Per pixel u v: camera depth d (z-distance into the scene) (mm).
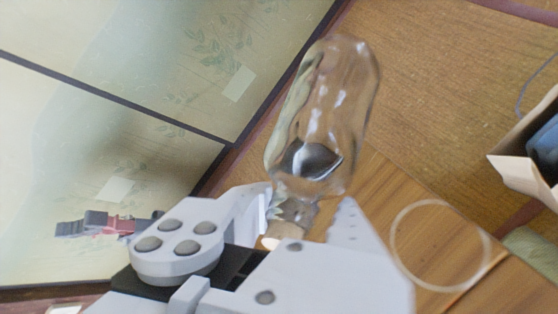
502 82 960
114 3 952
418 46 1120
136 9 985
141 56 1061
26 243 1290
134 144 1264
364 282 79
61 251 1387
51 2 892
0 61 943
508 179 802
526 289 263
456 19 1073
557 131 634
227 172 1504
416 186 320
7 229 1223
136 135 1247
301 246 94
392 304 76
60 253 1390
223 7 1105
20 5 870
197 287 79
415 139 1050
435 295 293
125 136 1228
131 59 1052
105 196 1335
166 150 1351
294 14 1257
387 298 76
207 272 88
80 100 1085
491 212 900
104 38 986
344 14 1326
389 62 1165
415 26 1143
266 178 1364
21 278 1371
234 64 1242
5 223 1207
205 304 73
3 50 902
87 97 1089
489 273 278
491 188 912
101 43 990
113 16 968
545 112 684
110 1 946
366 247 106
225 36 1163
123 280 88
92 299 1550
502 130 931
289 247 93
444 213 302
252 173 1416
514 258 271
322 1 1290
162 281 84
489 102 964
